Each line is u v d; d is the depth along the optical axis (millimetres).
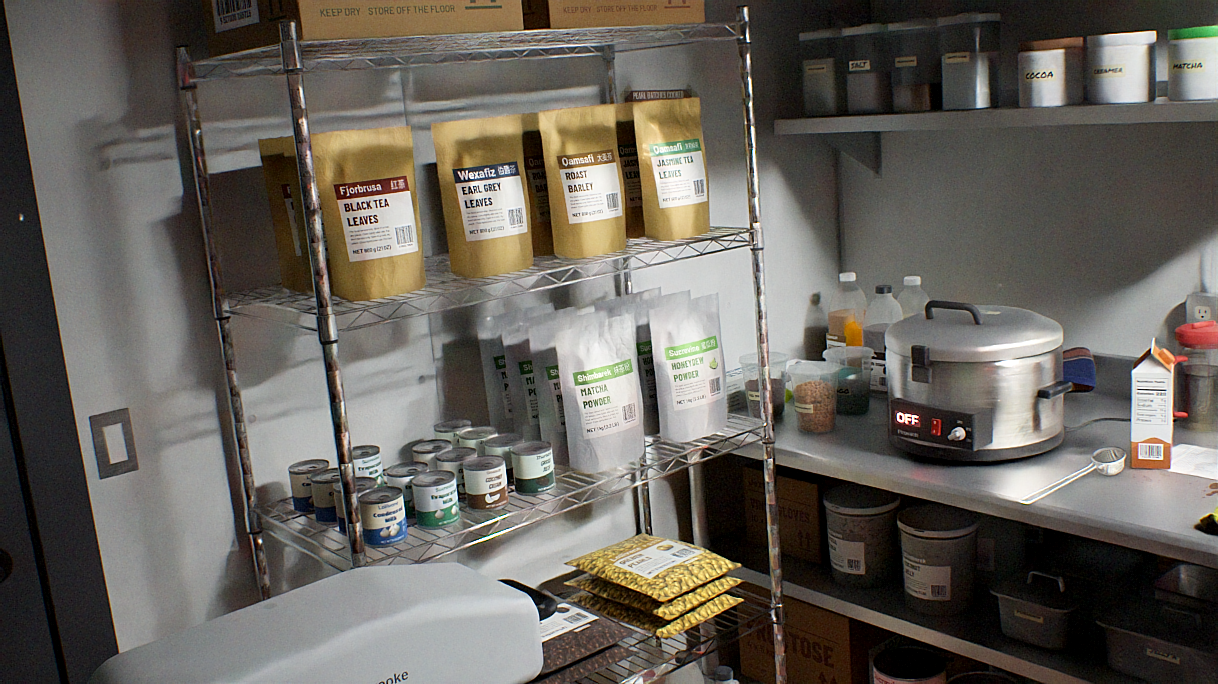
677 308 2416
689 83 2897
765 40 3052
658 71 2829
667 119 2358
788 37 3106
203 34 2125
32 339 1981
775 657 2634
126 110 2052
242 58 2038
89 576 2081
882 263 3228
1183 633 2107
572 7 2128
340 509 2051
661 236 2350
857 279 3304
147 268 2105
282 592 2338
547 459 2184
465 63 2484
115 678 887
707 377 2449
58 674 2078
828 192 3270
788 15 3097
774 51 3077
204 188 2109
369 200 1931
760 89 3058
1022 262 2904
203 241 2165
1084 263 2780
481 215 2069
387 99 2377
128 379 2103
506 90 2557
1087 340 2813
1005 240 2928
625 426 2314
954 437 2304
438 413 2530
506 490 2138
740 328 3100
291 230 2064
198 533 2215
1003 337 2326
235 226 2201
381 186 1944
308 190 1793
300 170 1788
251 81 2192
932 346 2354
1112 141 2670
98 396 2072
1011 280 2937
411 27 1919
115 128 2044
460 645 986
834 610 2640
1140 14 2564
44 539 2025
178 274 2142
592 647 2331
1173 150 2568
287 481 2321
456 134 2049
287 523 2330
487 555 2651
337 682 914
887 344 2483
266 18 1875
